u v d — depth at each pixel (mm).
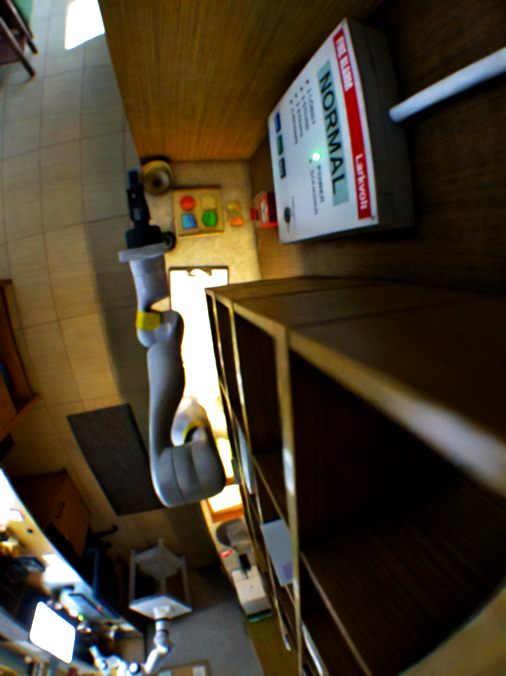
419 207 308
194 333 1022
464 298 212
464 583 146
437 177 266
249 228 987
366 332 134
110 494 2000
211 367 1083
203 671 1408
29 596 1187
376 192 289
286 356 159
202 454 362
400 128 275
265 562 561
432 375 79
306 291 327
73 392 1717
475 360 86
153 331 526
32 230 1349
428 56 196
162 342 496
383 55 237
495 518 195
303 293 315
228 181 912
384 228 349
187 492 339
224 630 1839
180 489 336
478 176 215
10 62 778
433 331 126
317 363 126
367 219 316
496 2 98
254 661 1526
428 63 201
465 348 98
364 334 131
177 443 523
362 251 448
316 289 338
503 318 139
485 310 164
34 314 1494
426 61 202
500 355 86
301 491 194
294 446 179
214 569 2556
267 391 344
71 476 1849
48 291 1496
